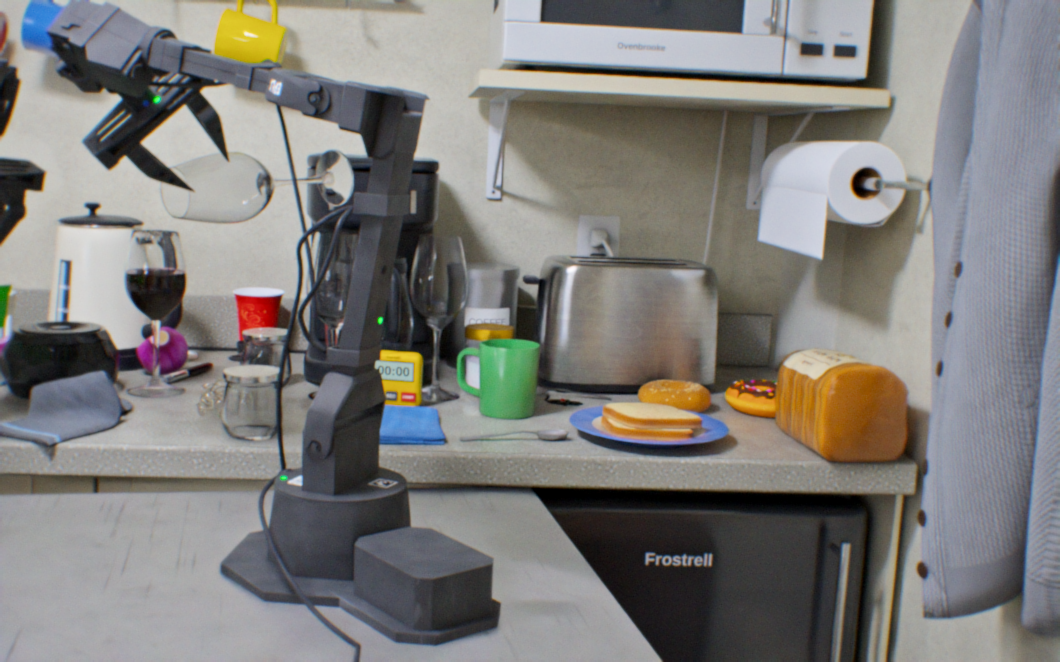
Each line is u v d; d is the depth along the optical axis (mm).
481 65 1886
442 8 1866
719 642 1464
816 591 1462
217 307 1898
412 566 955
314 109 988
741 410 1610
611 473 1358
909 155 1479
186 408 1499
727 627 1461
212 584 1038
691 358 1708
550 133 1913
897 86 1524
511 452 1357
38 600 985
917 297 1442
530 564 1124
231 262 1909
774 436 1494
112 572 1055
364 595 993
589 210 1939
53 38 1107
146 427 1394
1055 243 1022
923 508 1133
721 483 1371
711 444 1438
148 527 1178
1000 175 1046
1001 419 1049
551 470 1352
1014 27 1039
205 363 1730
